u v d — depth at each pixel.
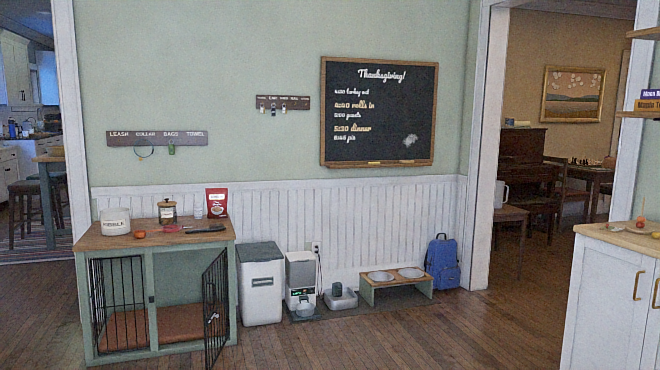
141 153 2.708
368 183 3.210
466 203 3.323
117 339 2.342
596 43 5.512
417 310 3.011
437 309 3.030
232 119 2.842
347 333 2.687
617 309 1.732
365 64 3.034
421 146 3.282
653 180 1.979
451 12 3.191
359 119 3.091
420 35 3.147
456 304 3.113
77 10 2.474
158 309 2.798
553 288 3.423
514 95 5.267
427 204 3.407
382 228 3.321
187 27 2.665
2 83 6.005
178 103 2.724
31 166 6.285
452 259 3.362
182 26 2.655
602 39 5.530
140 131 2.670
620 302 1.718
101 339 2.449
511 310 3.032
